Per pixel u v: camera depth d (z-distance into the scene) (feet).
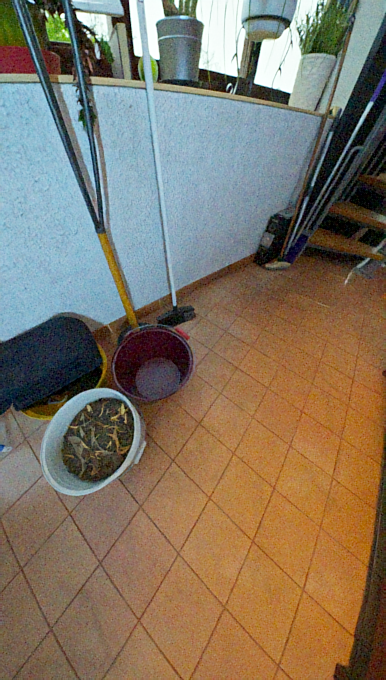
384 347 3.420
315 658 1.324
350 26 2.149
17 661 1.273
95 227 1.554
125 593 1.565
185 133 1.886
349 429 2.490
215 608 1.519
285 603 1.534
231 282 4.598
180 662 1.324
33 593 1.533
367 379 2.982
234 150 2.399
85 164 1.568
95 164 1.217
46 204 1.593
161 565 1.687
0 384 1.749
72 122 1.329
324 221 6.124
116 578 1.622
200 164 2.249
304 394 2.804
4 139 1.176
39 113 1.192
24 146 1.262
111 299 2.902
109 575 1.637
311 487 2.086
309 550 1.756
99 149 1.553
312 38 2.166
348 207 4.731
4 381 1.771
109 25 1.614
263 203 3.670
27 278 1.915
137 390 2.724
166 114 1.662
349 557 1.714
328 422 2.548
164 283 3.470
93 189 1.743
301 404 2.705
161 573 1.653
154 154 1.761
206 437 2.411
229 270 4.729
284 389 2.850
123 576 1.632
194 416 2.574
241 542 1.798
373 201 5.684
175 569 1.673
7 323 2.097
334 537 1.813
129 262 2.631
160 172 1.860
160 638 1.405
